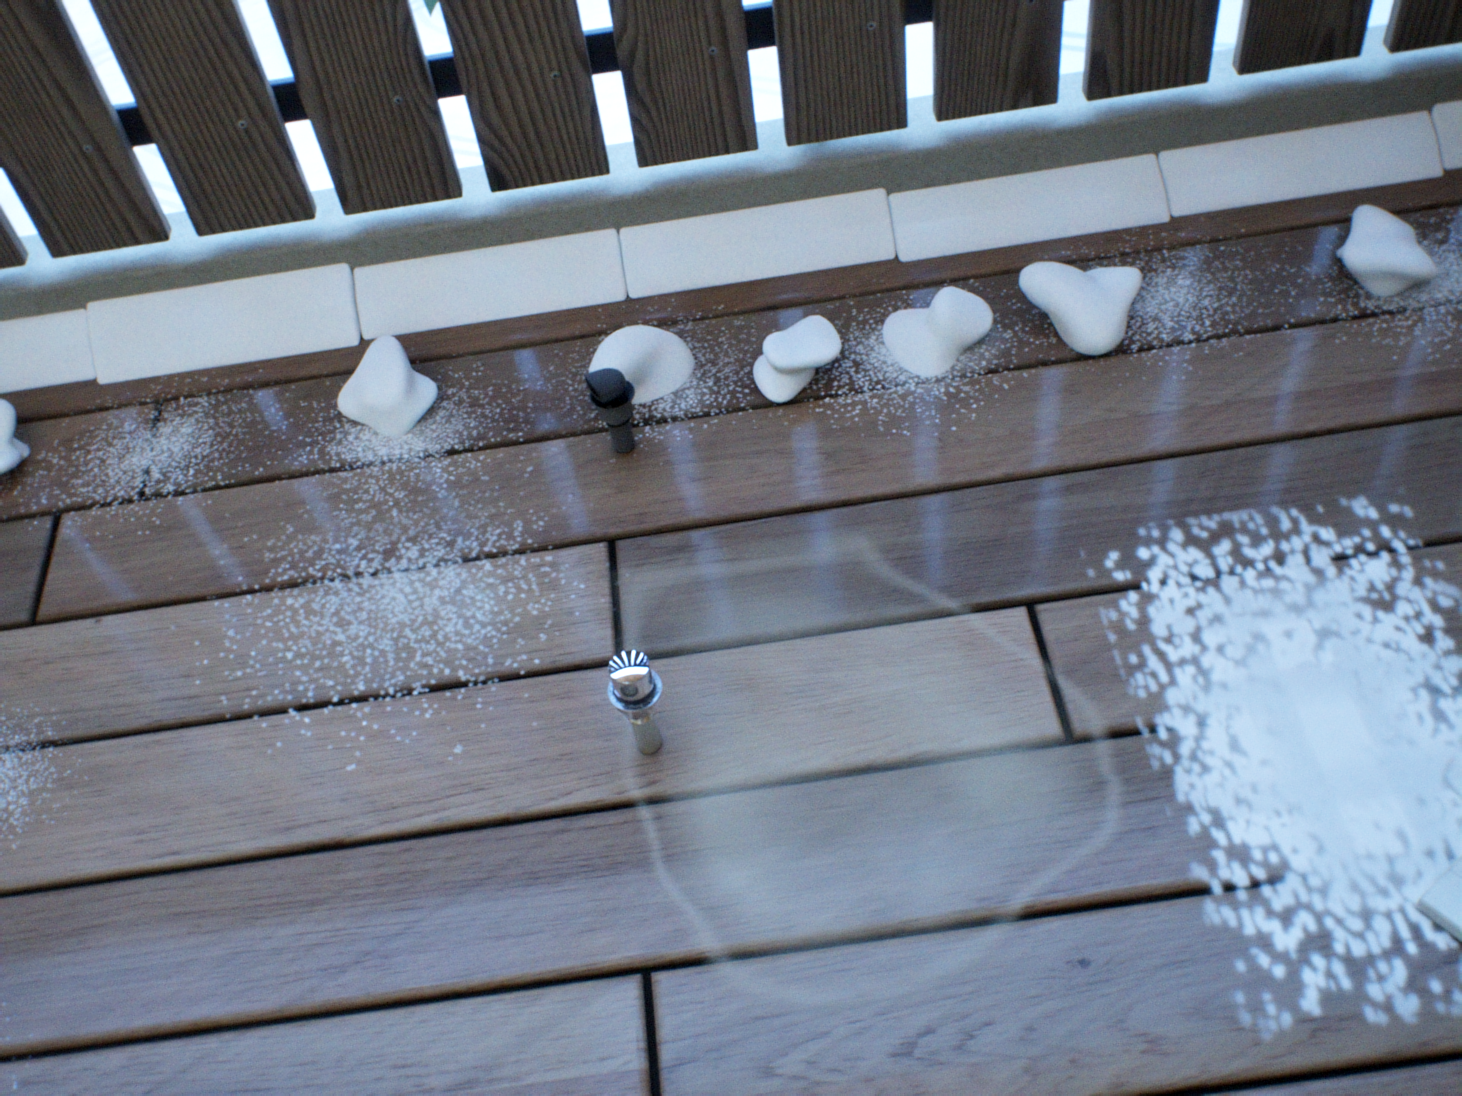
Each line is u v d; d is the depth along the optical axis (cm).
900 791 104.3
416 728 112.3
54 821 110.8
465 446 131.1
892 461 123.9
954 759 106.1
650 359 130.6
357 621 119.6
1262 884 97.6
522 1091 93.7
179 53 125.4
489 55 128.1
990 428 125.0
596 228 141.1
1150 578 113.1
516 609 118.5
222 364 141.5
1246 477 118.5
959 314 128.5
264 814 109.1
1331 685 105.4
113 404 140.1
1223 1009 92.0
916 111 141.7
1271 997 92.1
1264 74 139.1
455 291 141.0
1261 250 135.0
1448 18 134.0
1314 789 100.5
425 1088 94.6
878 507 120.9
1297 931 94.4
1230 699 105.7
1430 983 91.5
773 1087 92.1
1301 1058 89.5
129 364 141.6
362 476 130.0
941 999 94.4
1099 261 136.6
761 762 107.0
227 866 107.0
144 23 123.1
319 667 117.1
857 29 129.5
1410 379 123.0
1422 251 127.6
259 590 123.8
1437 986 91.2
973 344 131.6
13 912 106.4
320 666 117.2
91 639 121.7
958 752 105.9
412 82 129.4
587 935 100.1
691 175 139.4
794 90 133.4
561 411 132.3
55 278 140.7
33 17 121.9
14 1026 100.7
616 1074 93.7
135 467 133.9
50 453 136.5
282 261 140.6
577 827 105.4
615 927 100.2
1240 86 138.3
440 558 123.1
